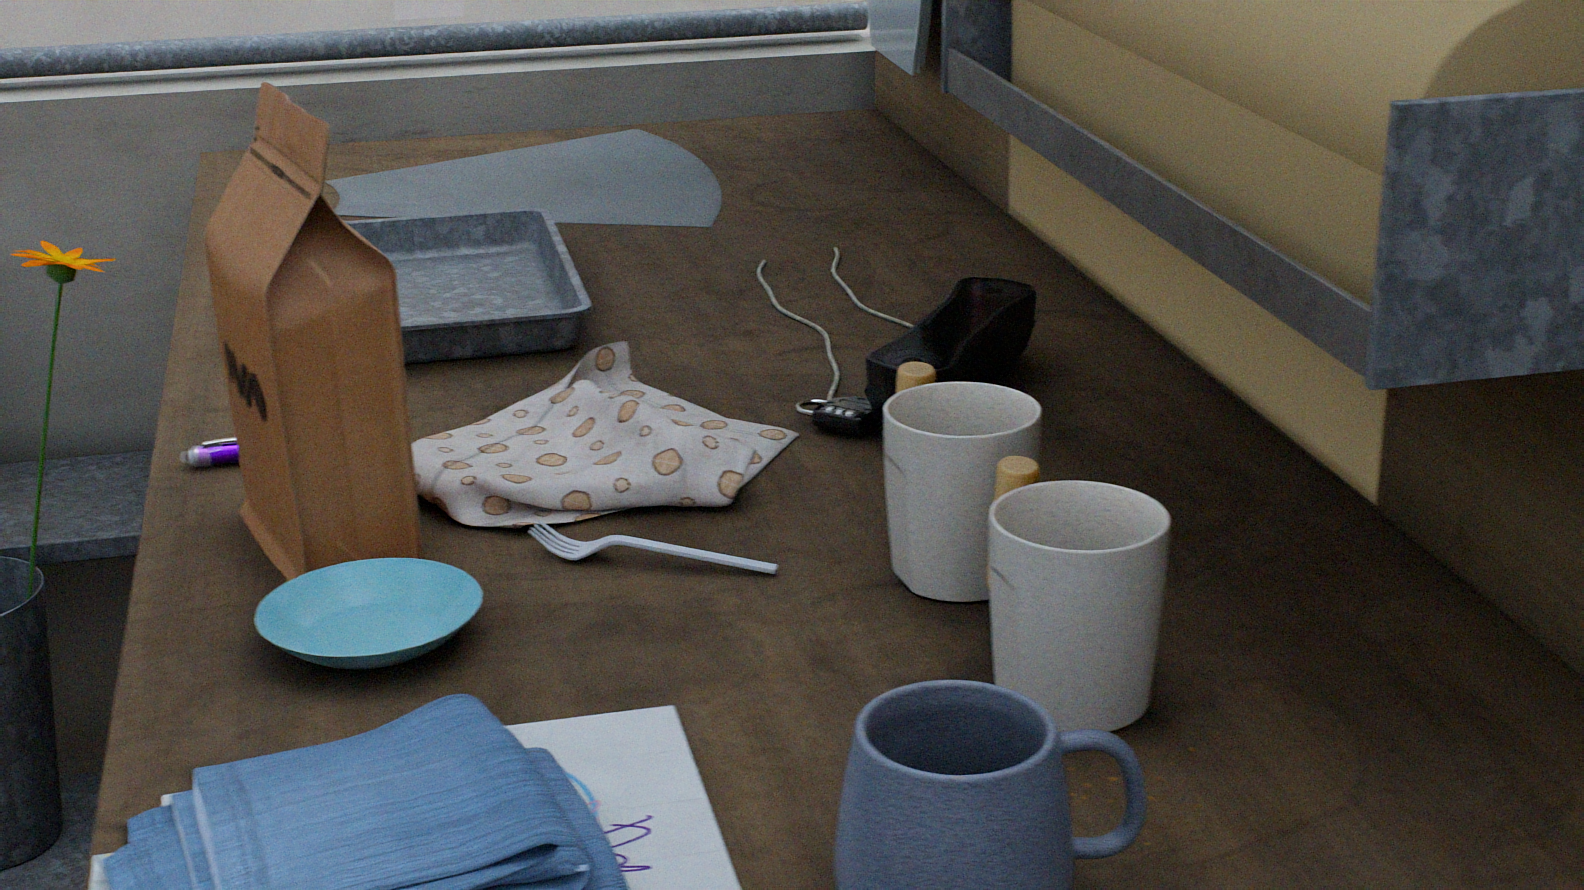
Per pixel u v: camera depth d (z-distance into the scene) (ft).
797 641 3.572
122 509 6.980
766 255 5.762
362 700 3.398
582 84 7.383
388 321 3.702
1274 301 2.933
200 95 7.098
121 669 3.512
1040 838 2.619
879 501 4.137
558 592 3.768
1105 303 5.313
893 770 2.593
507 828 2.821
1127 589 3.150
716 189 6.445
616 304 5.365
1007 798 2.579
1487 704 3.331
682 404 4.648
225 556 3.936
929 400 3.810
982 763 2.851
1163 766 3.166
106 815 3.078
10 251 7.143
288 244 3.551
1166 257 3.565
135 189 7.163
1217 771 3.150
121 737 3.295
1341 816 3.027
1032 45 4.129
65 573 7.603
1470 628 3.581
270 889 2.724
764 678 3.449
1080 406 4.620
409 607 3.689
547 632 3.618
